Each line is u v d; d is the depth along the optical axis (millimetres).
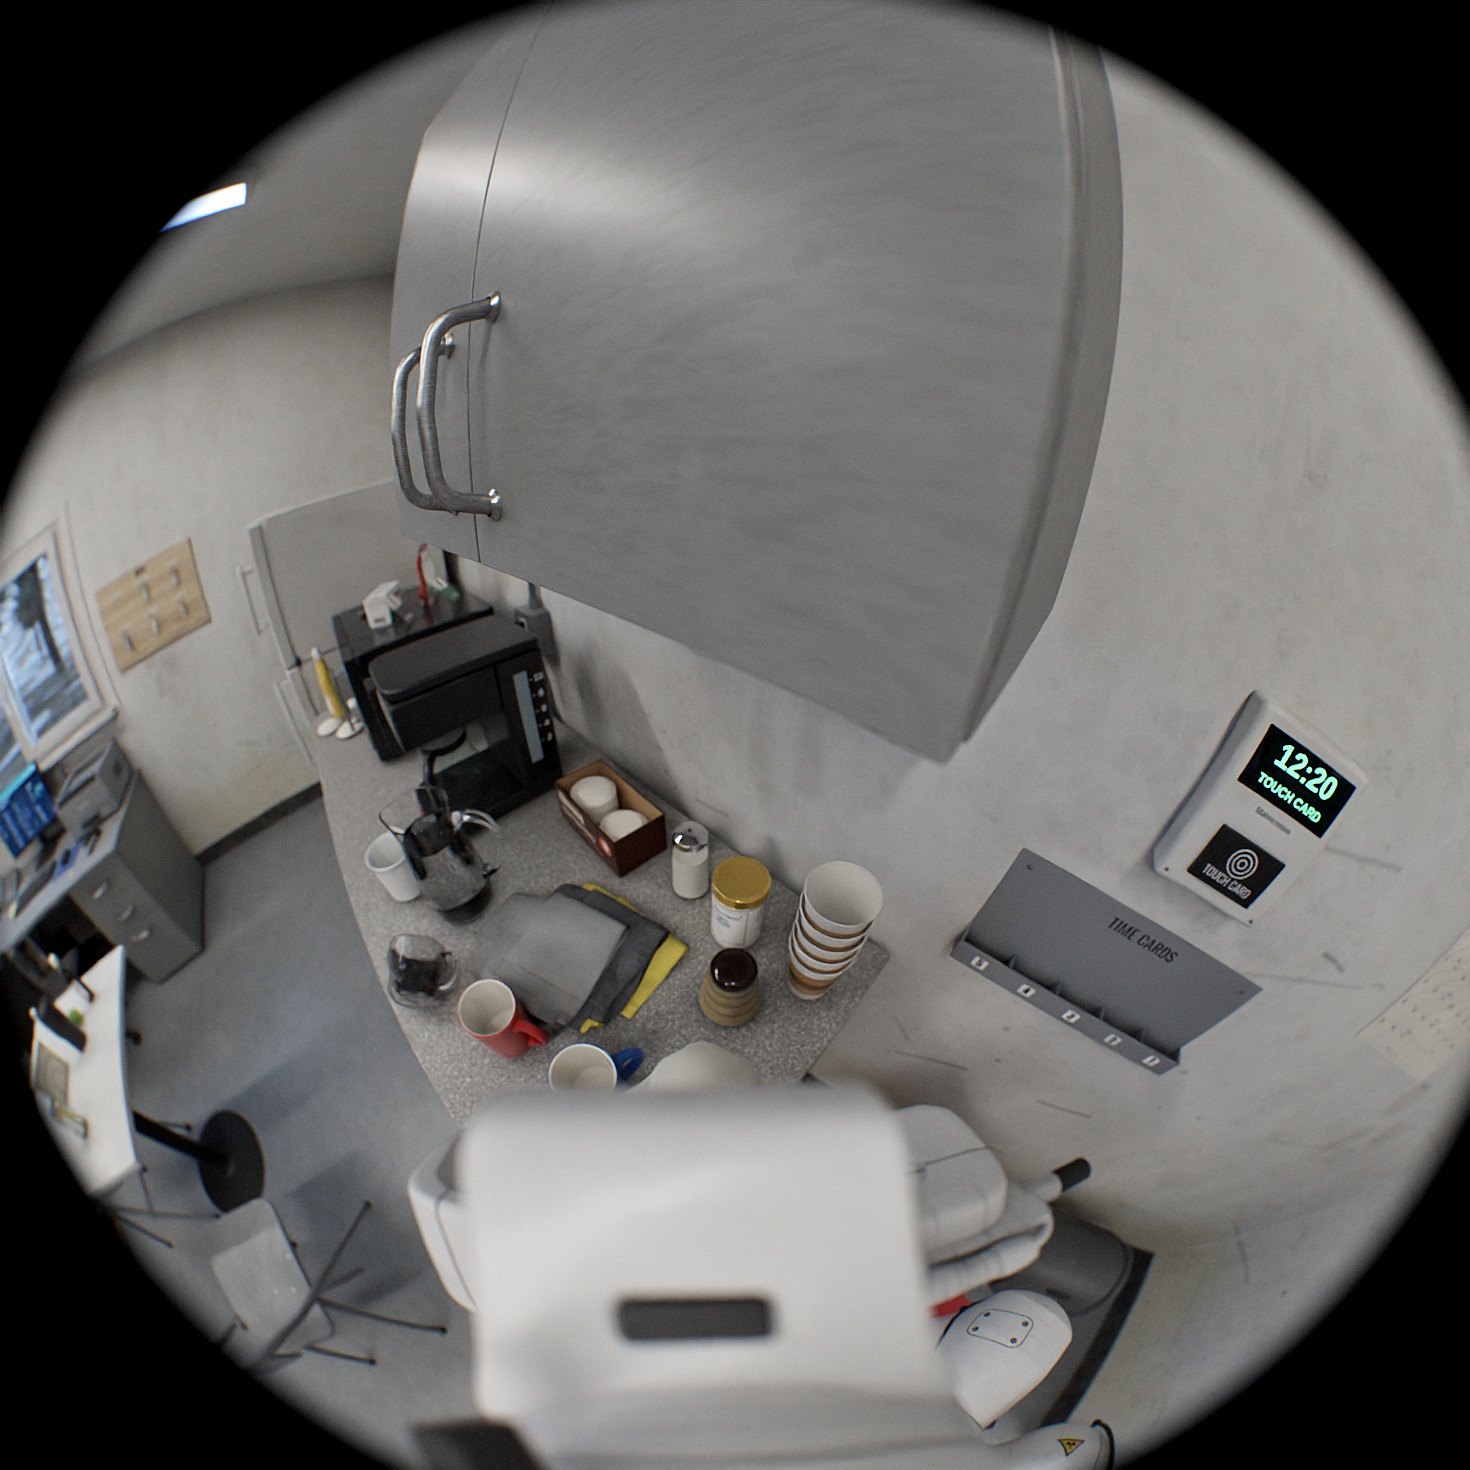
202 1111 477
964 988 616
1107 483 261
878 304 70
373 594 810
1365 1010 153
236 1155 446
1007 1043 600
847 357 82
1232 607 229
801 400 95
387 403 1277
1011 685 403
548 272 115
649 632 736
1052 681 373
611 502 158
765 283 80
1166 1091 406
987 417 72
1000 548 85
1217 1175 335
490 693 673
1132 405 211
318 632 943
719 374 104
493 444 198
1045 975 501
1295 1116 221
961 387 71
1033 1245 63
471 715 661
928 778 515
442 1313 409
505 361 160
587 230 93
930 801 526
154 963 686
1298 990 239
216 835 1328
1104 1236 467
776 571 127
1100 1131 521
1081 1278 377
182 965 848
